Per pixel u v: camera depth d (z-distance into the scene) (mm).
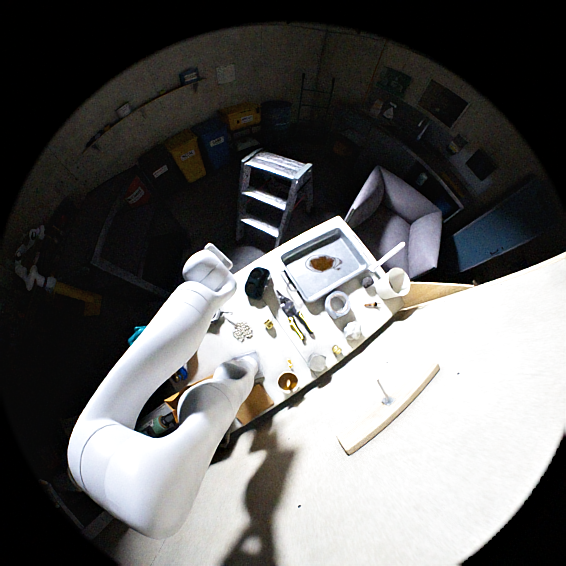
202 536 170
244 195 1177
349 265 864
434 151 925
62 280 496
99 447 56
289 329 814
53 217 561
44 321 991
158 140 1050
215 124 1143
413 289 802
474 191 848
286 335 810
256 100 1168
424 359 407
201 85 614
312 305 832
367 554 69
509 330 187
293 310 809
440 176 877
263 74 740
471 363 245
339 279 852
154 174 1214
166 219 1624
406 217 1196
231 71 556
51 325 1128
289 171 915
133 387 128
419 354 448
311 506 207
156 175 1245
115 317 1461
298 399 802
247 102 1121
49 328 1116
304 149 1862
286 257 847
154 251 1376
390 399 345
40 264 575
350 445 297
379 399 410
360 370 660
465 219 1184
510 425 79
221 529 195
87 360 1359
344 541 107
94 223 506
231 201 1683
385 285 755
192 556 98
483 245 915
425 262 1005
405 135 996
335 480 246
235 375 455
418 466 165
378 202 1087
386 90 602
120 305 1481
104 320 1444
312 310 830
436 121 589
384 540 80
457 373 262
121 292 1497
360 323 836
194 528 199
